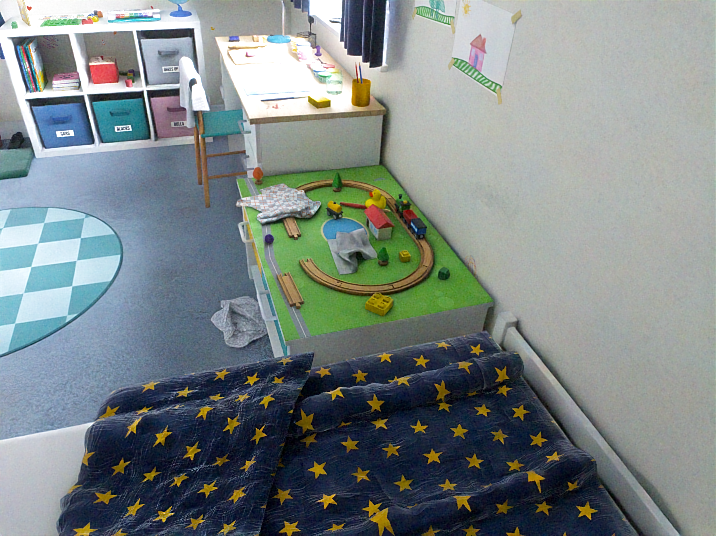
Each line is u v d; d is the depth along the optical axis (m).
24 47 2.910
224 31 3.490
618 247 1.057
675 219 0.914
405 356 1.290
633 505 1.043
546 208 1.262
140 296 2.189
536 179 1.282
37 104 3.187
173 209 2.775
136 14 2.992
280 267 1.604
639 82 0.942
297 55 2.699
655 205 0.952
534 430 1.127
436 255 1.700
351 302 1.487
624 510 1.143
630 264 1.032
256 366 1.171
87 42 3.261
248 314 2.065
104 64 3.151
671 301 0.949
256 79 2.332
